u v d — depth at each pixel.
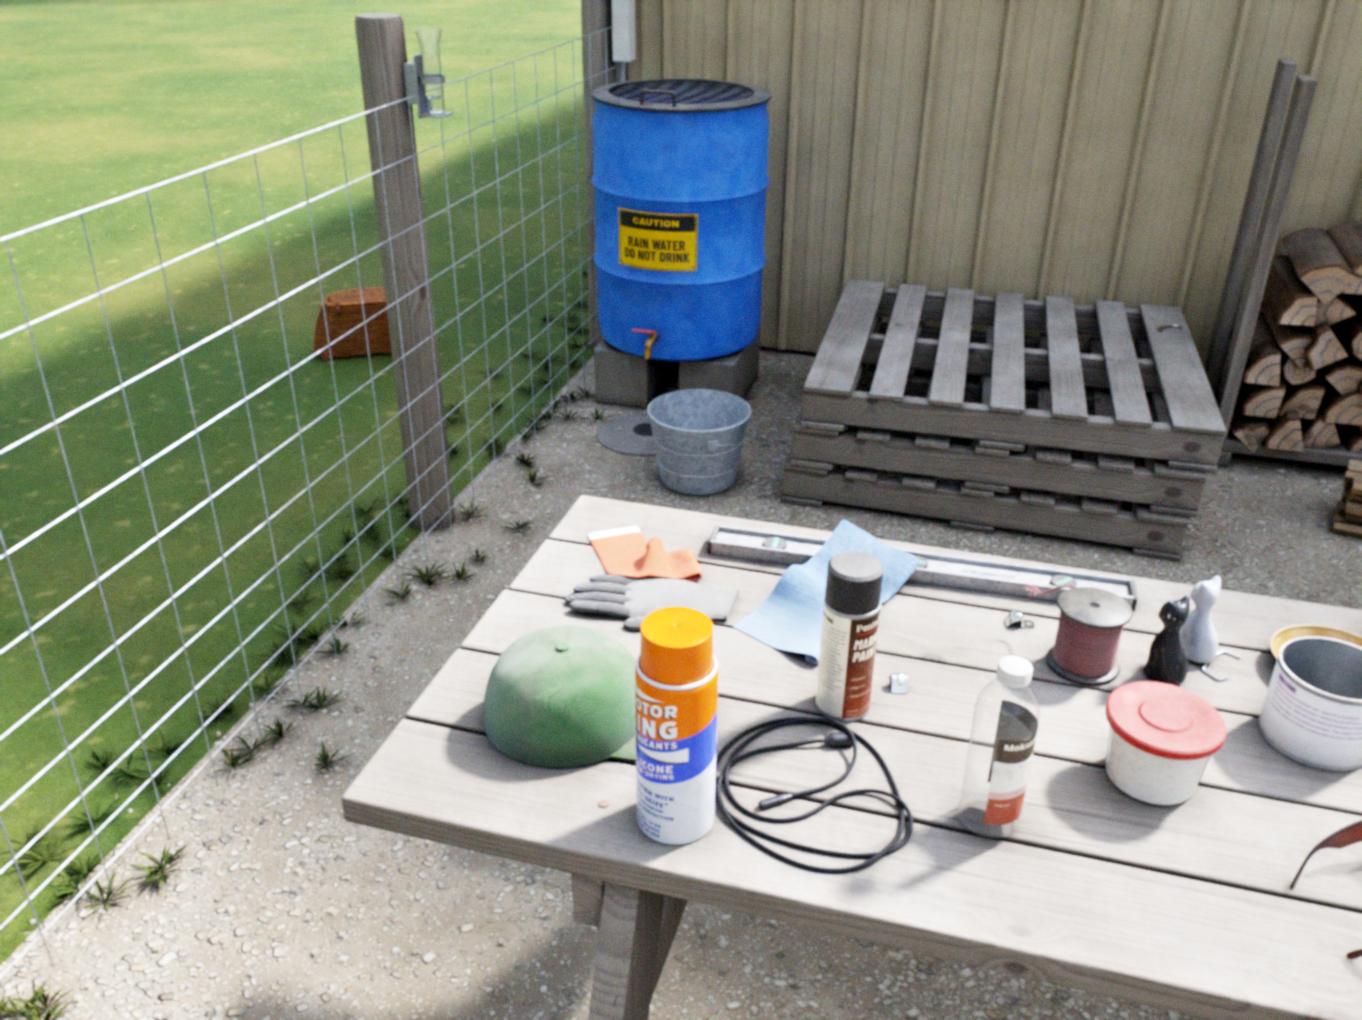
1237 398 3.671
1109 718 1.266
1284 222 3.789
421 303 2.972
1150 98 3.714
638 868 1.192
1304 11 3.509
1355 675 1.371
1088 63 3.734
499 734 1.325
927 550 1.740
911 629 1.559
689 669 1.113
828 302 4.340
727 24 3.971
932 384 3.268
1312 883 1.174
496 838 1.231
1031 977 1.112
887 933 1.137
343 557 3.097
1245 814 1.259
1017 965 1.109
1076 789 1.291
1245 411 3.574
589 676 1.310
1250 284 3.406
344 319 4.351
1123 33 3.668
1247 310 3.437
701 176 3.543
